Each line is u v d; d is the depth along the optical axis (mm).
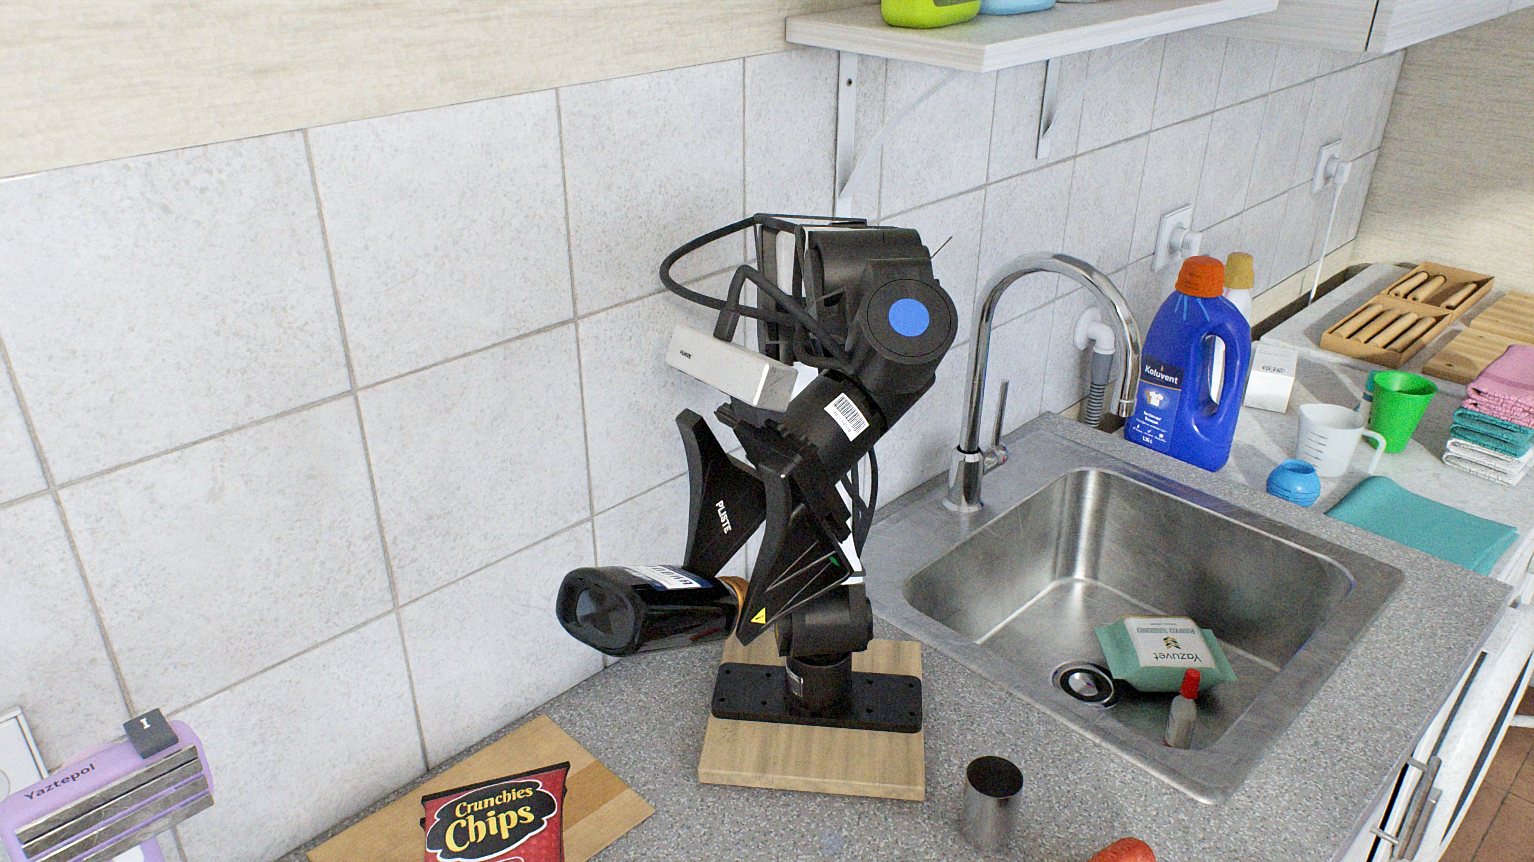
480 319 874
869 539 1332
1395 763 1014
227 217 710
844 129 1098
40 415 671
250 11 678
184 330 715
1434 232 2325
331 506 836
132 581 747
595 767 998
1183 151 1674
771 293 622
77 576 720
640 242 966
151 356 706
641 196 949
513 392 922
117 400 700
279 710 865
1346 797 977
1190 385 1536
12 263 634
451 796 860
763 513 728
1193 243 1707
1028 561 1470
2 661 704
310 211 747
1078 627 1458
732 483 701
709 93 964
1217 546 1399
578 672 1100
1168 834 940
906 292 623
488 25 793
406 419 857
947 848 925
